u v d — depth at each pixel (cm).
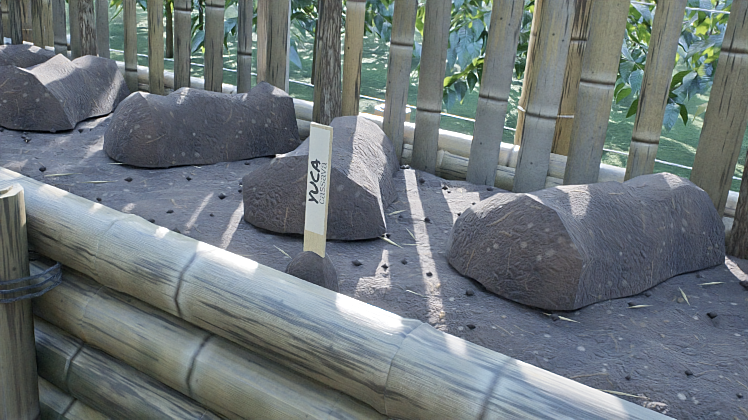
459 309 66.6
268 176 81.0
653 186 81.0
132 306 71.7
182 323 68.7
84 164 100.0
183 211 84.9
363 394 54.5
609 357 60.3
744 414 52.8
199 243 67.4
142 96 103.2
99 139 113.8
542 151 106.0
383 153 101.5
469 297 69.2
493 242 70.4
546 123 104.6
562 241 66.5
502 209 71.2
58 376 78.6
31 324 76.4
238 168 104.7
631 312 69.1
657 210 76.8
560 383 48.9
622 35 96.6
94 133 116.8
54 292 76.3
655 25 93.7
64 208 74.3
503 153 112.0
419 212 92.0
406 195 100.0
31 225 75.2
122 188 92.7
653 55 94.3
